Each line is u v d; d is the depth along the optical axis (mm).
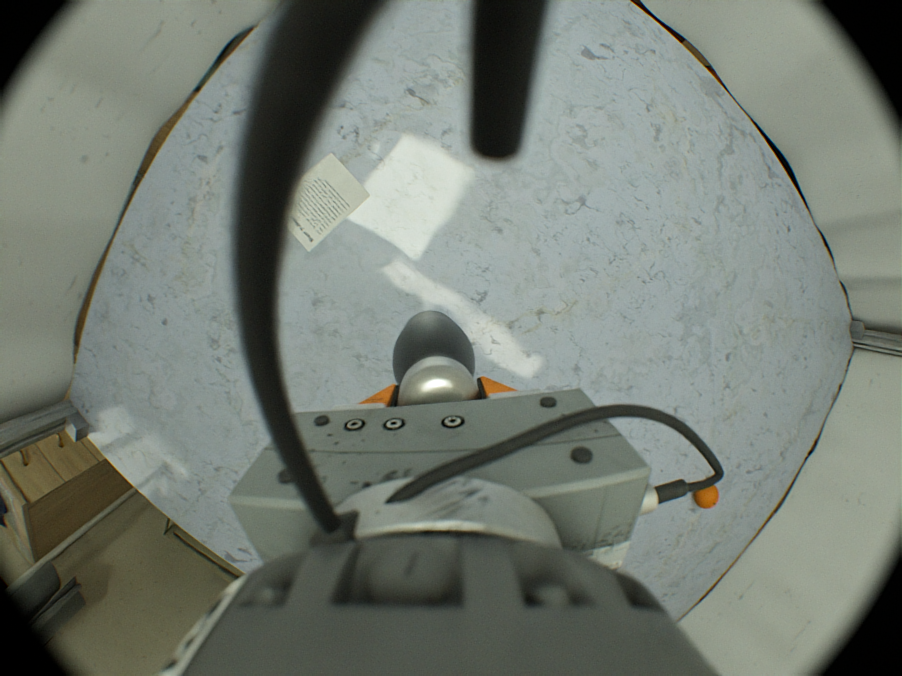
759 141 399
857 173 259
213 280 385
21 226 184
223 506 431
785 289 443
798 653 231
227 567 1080
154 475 417
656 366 440
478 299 411
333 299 400
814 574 328
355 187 382
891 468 268
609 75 375
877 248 305
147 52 219
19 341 247
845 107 200
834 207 355
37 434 290
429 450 97
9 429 230
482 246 402
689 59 372
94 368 385
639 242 413
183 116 344
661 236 414
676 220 412
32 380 283
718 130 394
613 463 79
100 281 367
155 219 364
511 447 67
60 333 338
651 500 85
